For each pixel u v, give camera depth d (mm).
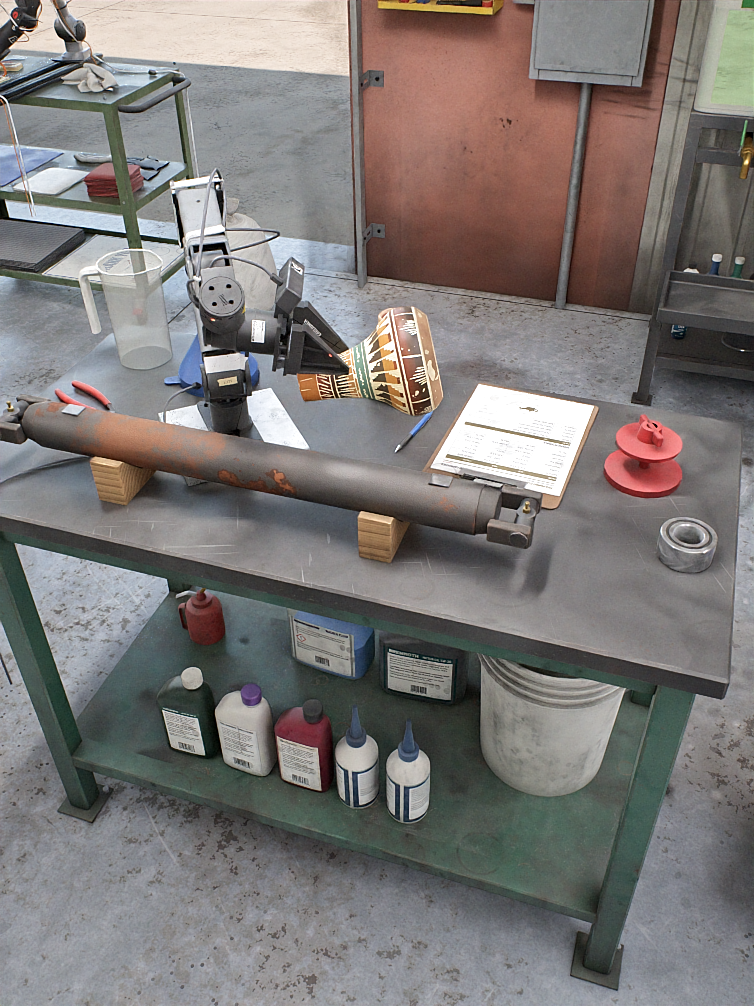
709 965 1785
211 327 1256
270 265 3761
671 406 3324
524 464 1534
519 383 3455
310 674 2103
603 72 3253
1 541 1582
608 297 3886
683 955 1801
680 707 1274
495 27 3401
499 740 1807
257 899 1897
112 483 1446
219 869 1949
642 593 1302
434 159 3769
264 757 1848
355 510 1358
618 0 3107
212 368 1478
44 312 3935
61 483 1513
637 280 3802
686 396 3375
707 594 1300
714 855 1964
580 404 1676
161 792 1901
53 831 2021
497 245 3904
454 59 3513
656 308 3116
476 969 1783
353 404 1691
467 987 1757
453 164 3756
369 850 1776
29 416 1472
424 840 1777
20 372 3549
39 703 1833
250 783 1880
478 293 4040
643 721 1992
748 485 2960
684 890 1904
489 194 3783
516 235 3851
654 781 1384
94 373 1785
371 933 1840
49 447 1488
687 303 2906
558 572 1337
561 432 1606
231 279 1230
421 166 3803
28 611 1694
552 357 3603
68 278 3851
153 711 2024
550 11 3191
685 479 1507
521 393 1706
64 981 1772
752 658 2392
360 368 1327
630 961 1792
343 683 2081
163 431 1415
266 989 1757
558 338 3721
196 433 1408
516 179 3711
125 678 2098
